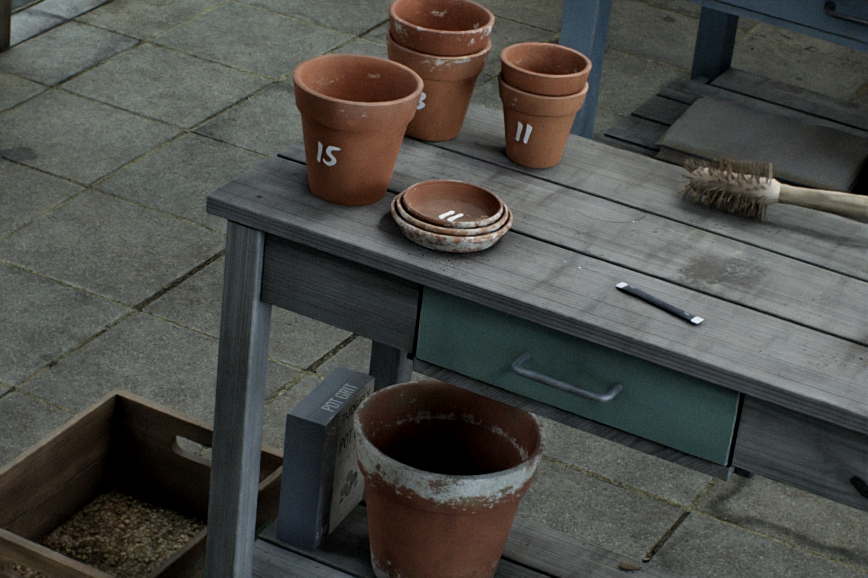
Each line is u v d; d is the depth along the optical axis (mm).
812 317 2478
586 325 2415
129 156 4572
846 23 3701
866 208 2634
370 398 2880
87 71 4944
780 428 2365
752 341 2413
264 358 2690
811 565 3500
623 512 3585
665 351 2381
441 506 2760
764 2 3758
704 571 3458
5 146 4558
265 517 3208
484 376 2518
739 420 2387
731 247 2613
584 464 3702
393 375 3076
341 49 5203
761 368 2362
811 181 4095
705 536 3545
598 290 2482
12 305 3977
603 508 3590
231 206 2582
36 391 3726
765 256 2602
